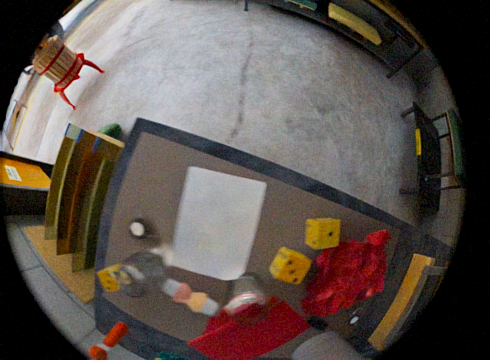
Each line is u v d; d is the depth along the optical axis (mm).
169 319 292
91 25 1548
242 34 1380
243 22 1412
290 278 262
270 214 327
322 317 292
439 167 925
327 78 1321
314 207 328
